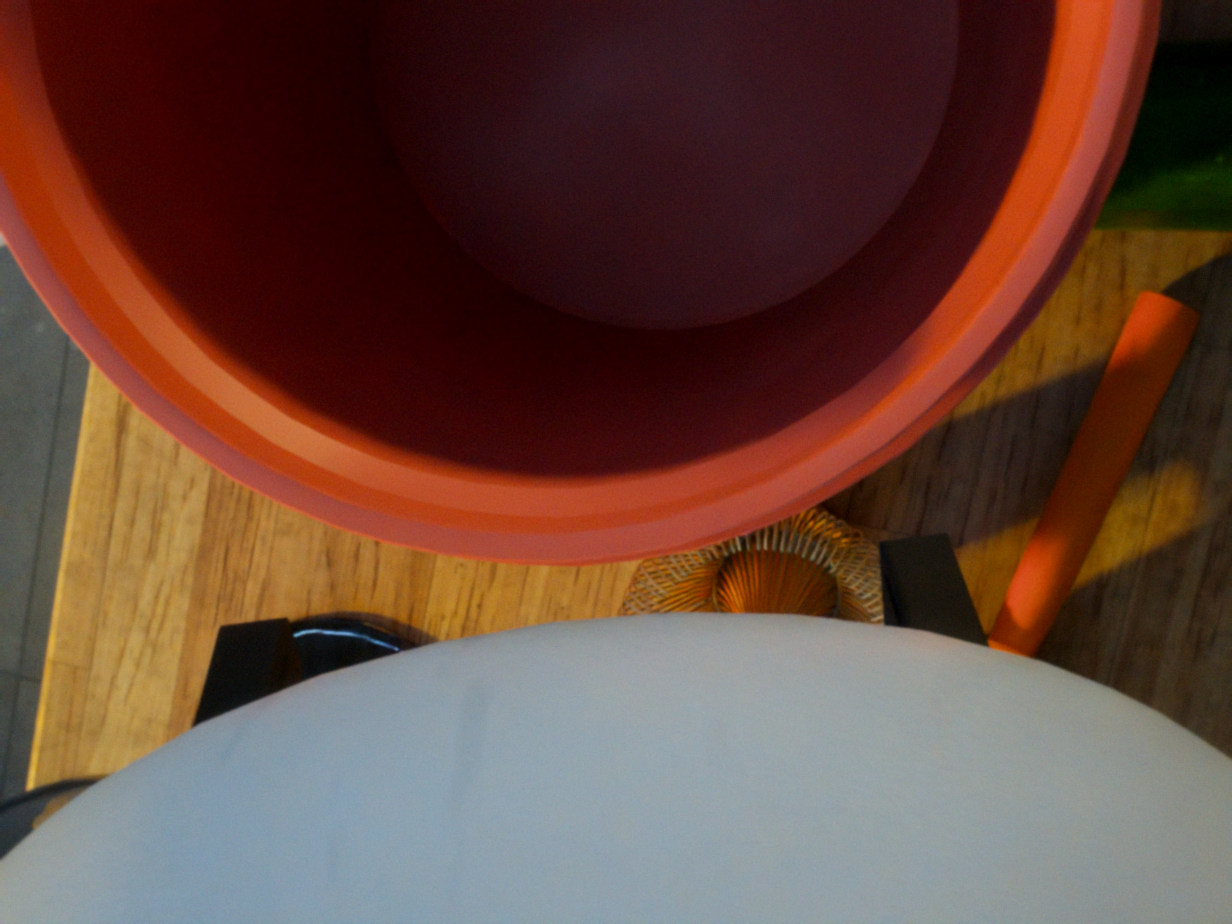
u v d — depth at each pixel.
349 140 0.442
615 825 0.072
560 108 0.466
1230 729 0.473
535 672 0.083
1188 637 0.470
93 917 0.077
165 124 0.339
